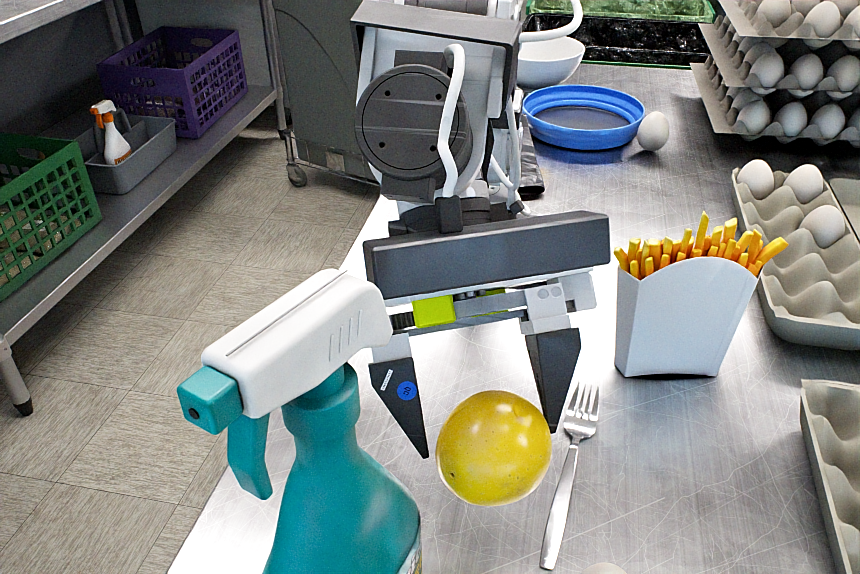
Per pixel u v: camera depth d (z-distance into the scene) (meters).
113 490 1.603
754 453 0.547
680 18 2.012
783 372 0.621
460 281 0.341
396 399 0.398
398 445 0.554
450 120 0.335
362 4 0.384
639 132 0.975
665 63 1.767
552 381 0.407
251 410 0.239
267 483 0.268
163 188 2.278
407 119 0.341
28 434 1.741
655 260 0.553
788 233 0.768
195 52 2.895
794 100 1.032
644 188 0.901
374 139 0.343
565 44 1.205
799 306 0.666
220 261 2.362
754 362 0.632
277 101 3.050
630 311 0.575
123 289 2.234
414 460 0.542
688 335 0.582
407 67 0.342
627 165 0.955
